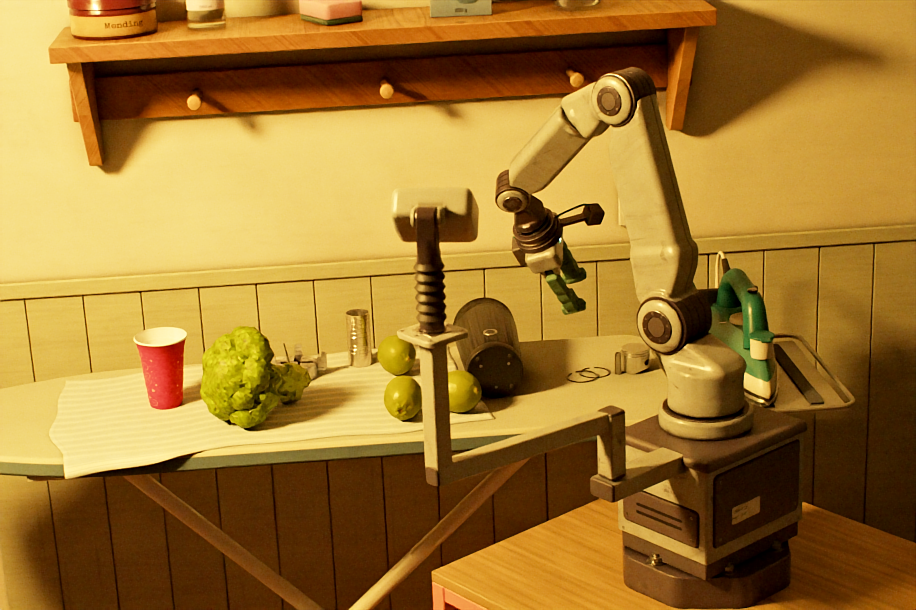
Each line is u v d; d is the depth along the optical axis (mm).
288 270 2871
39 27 2724
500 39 2788
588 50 2785
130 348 2899
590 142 2854
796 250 2937
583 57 2788
